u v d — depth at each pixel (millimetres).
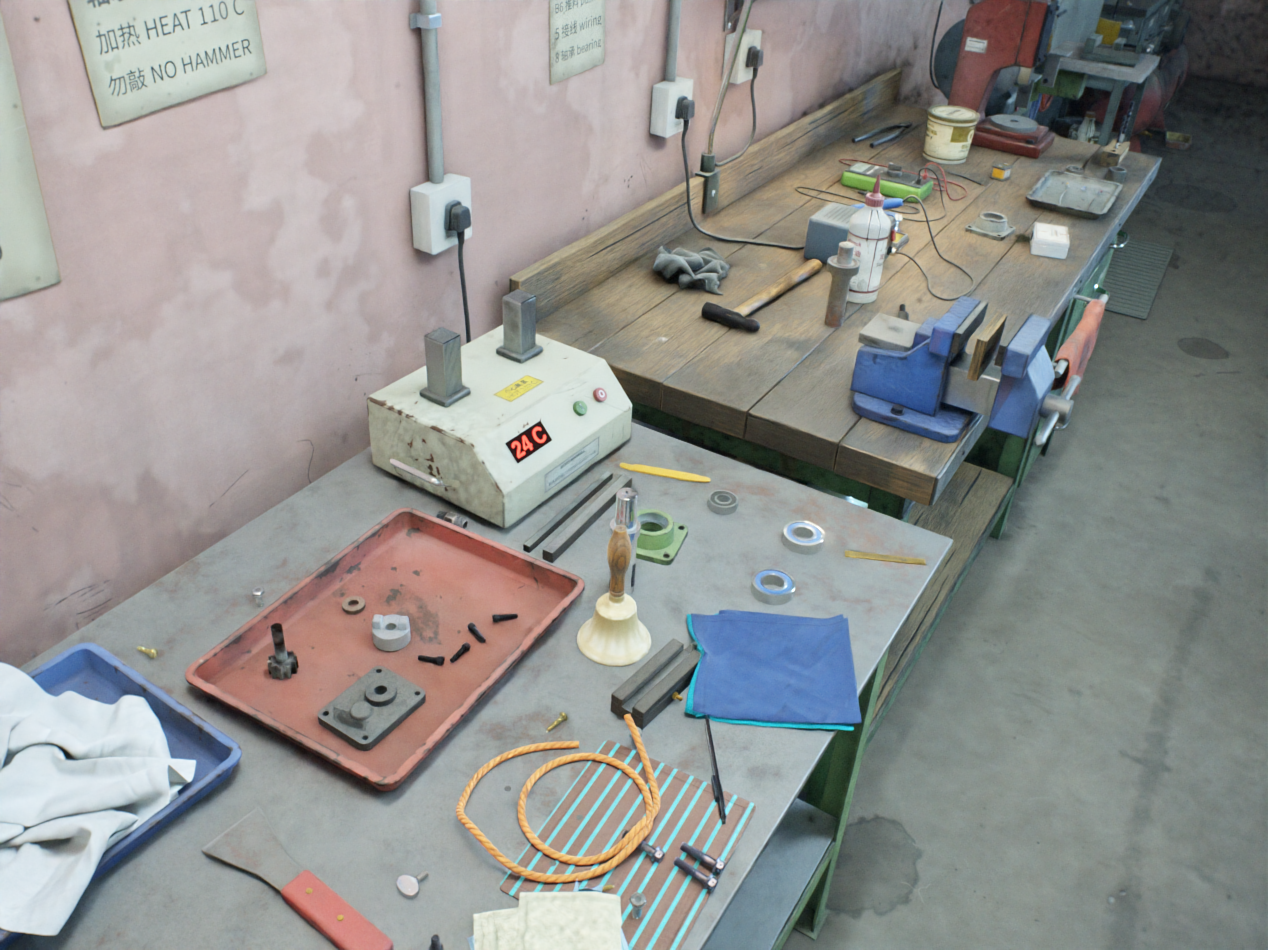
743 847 1004
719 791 1040
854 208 2018
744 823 1024
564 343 1699
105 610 1255
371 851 980
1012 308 1893
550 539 1369
